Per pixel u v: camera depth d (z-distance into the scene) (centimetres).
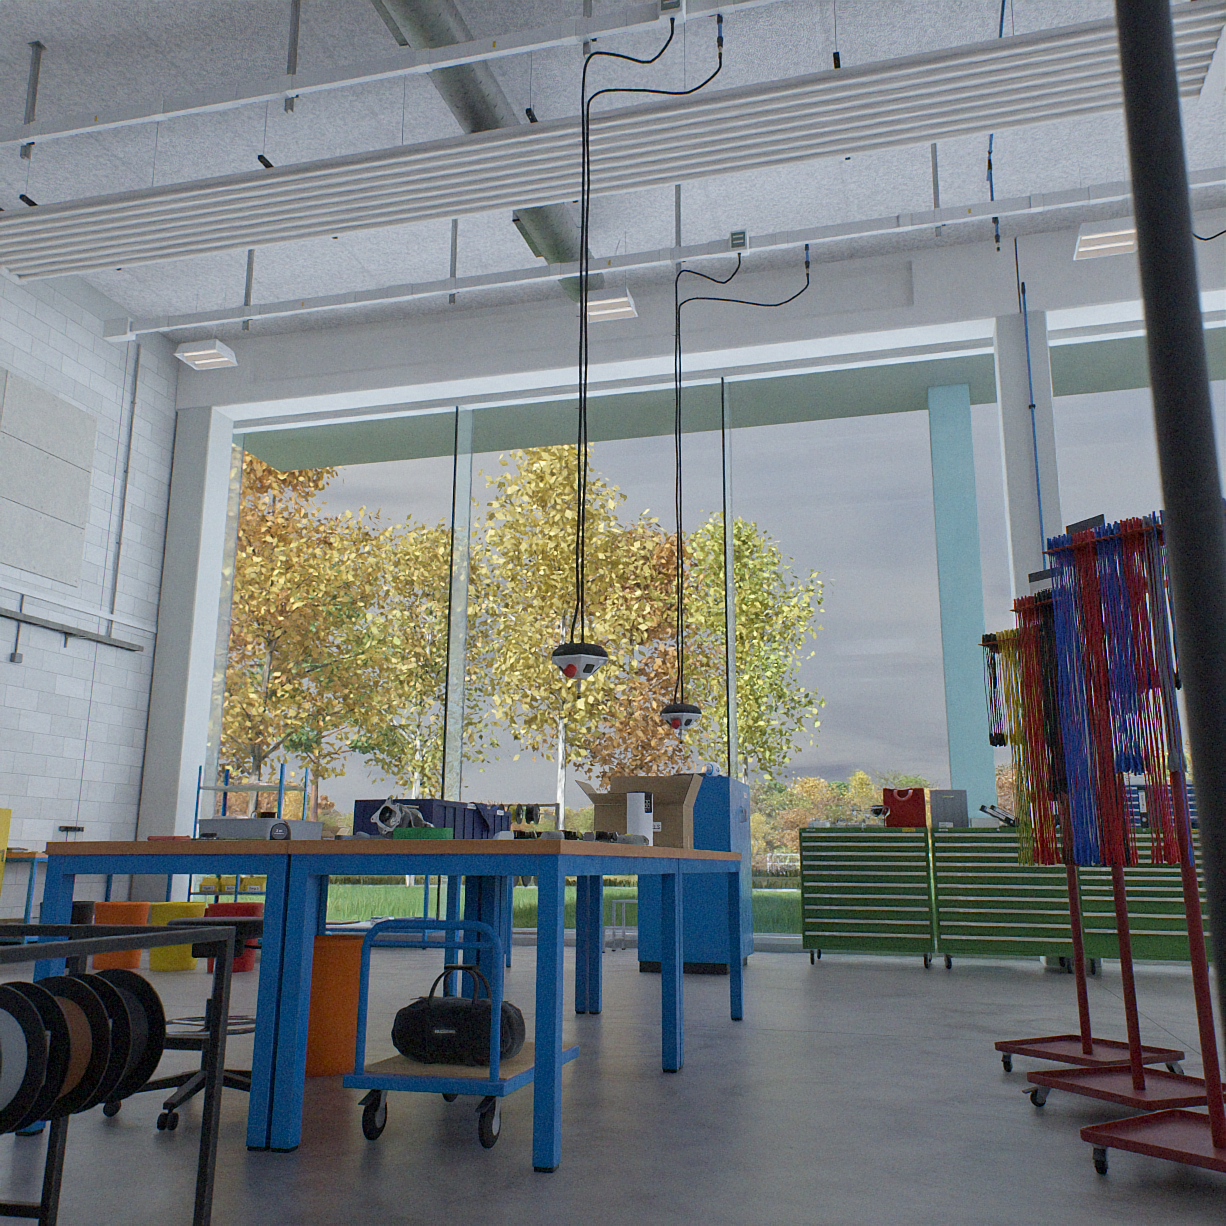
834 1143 332.4
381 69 753.4
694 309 1178.2
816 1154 319.6
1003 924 892.6
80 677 1150.5
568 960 955.0
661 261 980.2
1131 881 878.3
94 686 1169.0
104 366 1210.3
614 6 806.1
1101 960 943.9
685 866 477.1
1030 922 953.4
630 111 794.8
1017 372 1066.6
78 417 1163.5
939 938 905.5
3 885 1044.4
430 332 1258.4
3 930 198.7
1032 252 1087.6
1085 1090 368.0
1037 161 980.1
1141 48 73.2
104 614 1182.9
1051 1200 279.4
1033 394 1058.2
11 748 1060.8
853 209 1049.9
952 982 800.5
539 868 316.2
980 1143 335.1
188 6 811.3
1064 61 745.7
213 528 1296.9
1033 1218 264.9
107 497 1202.9
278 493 2573.0
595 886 626.9
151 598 1261.9
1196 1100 355.4
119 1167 305.2
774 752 3473.2
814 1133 344.4
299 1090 324.8
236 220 931.3
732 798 874.9
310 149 967.8
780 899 2136.5
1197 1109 388.7
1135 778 932.9
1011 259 1091.6
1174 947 861.4
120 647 1202.9
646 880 867.1
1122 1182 296.7
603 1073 439.6
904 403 1325.2
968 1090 413.8
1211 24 713.8
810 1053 490.3
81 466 1163.4
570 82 882.9
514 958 973.0
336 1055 436.4
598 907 624.0
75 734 1139.8
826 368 1195.5
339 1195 278.4
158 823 1208.2
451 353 1245.4
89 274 1176.7
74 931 194.9
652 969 852.7
